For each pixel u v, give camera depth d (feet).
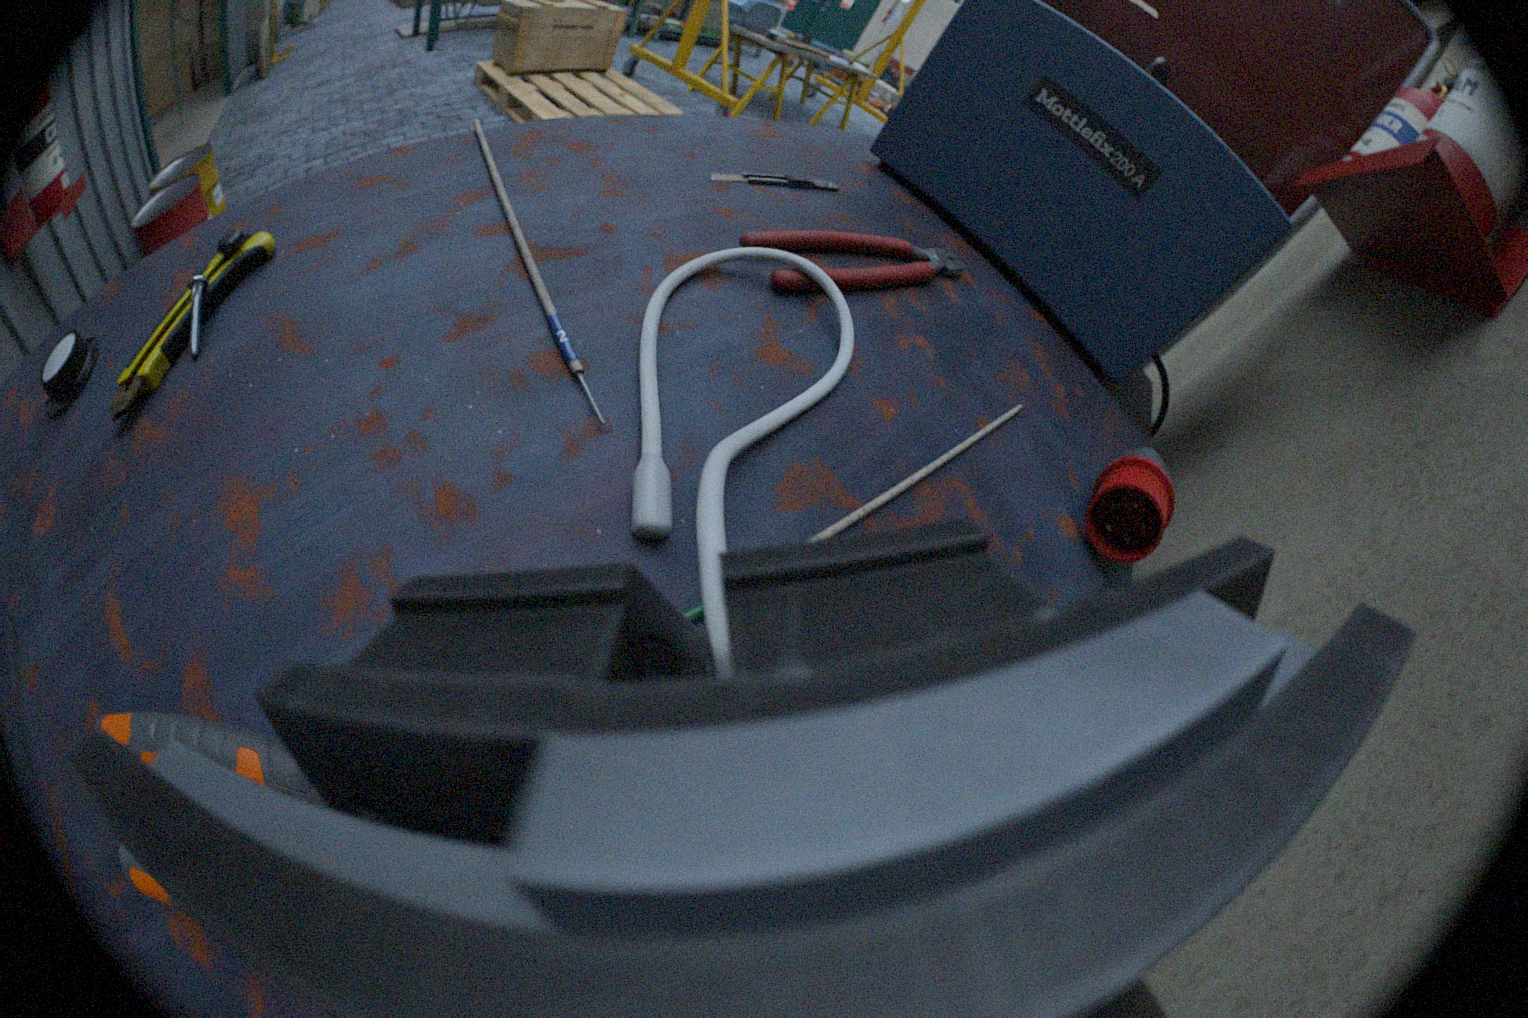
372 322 0.521
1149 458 0.911
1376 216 0.488
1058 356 1.388
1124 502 0.898
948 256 1.315
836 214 1.222
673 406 0.662
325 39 5.734
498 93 5.799
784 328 0.848
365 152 4.039
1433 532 0.234
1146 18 1.136
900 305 1.072
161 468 0.265
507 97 5.386
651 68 8.997
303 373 0.438
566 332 0.631
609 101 5.909
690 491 0.606
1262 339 1.418
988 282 1.442
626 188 0.912
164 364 0.291
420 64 5.908
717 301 0.816
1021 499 0.885
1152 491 0.769
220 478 0.322
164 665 0.187
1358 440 0.561
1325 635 0.420
